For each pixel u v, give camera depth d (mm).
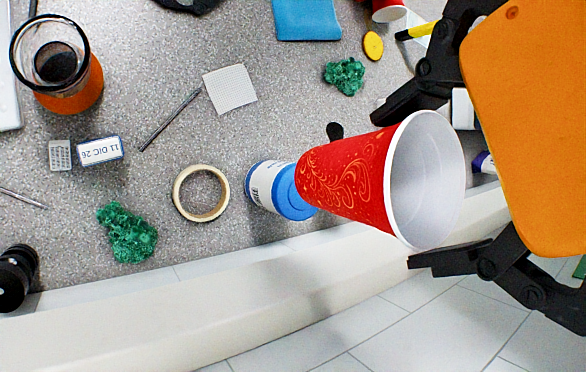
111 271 416
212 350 245
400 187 213
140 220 398
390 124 177
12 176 331
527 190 94
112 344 211
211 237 496
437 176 190
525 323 263
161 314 257
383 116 166
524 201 95
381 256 369
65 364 183
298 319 292
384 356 250
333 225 636
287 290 299
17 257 301
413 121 167
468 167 934
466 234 465
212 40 450
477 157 946
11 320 226
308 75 553
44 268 364
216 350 247
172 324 242
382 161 146
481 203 592
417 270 396
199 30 436
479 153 970
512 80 94
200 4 415
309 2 525
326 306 310
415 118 161
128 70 393
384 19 630
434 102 155
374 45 618
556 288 96
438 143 181
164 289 303
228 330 251
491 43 101
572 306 88
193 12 423
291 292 295
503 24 95
